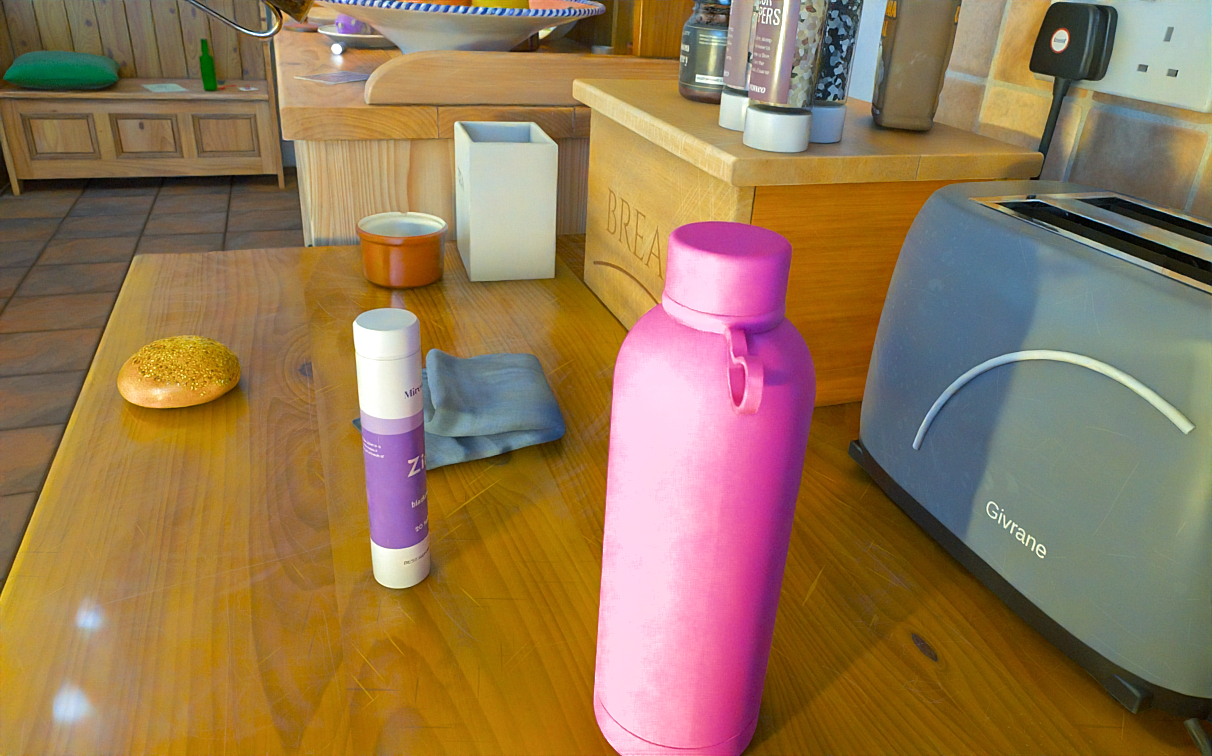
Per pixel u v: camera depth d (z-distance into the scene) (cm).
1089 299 38.5
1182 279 36.9
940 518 48.3
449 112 94.2
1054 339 39.9
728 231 28.8
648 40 101.4
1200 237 46.1
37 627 39.7
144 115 386.6
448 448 54.3
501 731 36.2
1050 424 40.2
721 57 67.9
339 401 60.7
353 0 96.8
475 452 54.4
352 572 44.6
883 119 63.7
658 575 30.2
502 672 39.2
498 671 39.2
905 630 43.4
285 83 100.8
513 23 102.9
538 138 85.7
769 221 56.0
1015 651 42.6
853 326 62.5
